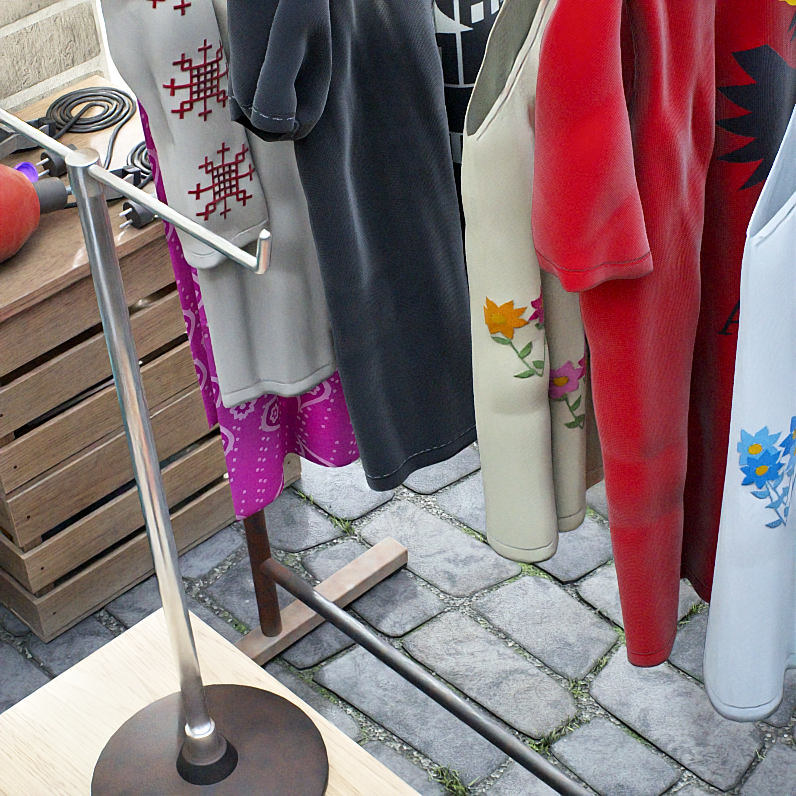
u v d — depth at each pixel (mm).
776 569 1205
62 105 2469
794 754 2196
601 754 2218
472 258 1266
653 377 1231
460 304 1525
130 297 2262
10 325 2146
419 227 1456
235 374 1624
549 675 2330
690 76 1108
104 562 2437
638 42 1078
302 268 1582
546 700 2292
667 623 1396
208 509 2540
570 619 2400
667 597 1379
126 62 1401
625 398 1233
